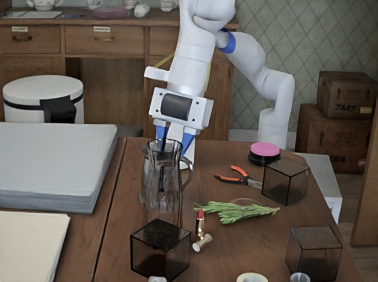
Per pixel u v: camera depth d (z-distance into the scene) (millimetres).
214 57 2748
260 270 958
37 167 1207
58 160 1248
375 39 3167
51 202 1108
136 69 3193
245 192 1244
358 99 2992
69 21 2616
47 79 2228
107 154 1311
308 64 3228
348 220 2594
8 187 1107
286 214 1154
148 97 2819
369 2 3077
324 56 3209
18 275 856
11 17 2645
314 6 3089
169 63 2750
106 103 3273
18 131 1407
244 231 1083
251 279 907
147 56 2732
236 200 1206
